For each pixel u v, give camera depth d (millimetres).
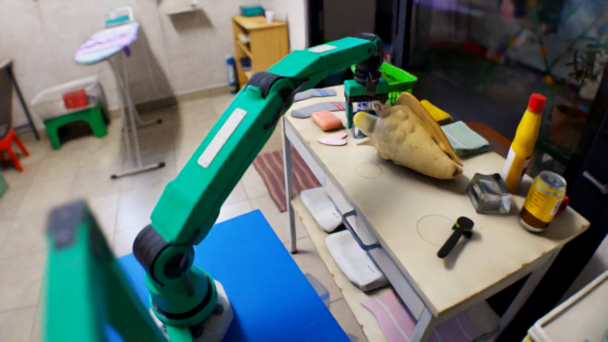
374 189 718
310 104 1095
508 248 552
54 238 184
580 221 586
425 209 657
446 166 668
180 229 506
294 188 1991
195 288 566
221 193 548
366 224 721
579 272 706
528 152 611
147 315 288
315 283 1432
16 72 2436
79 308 146
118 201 1965
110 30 2274
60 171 2293
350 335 1214
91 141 2662
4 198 2035
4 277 1447
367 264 1062
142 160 2349
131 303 253
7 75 2413
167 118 2918
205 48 2994
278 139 2488
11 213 1892
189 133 2648
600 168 621
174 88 3098
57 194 2050
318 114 971
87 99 2653
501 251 548
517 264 520
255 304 705
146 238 521
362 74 804
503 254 542
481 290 488
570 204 719
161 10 2663
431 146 681
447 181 727
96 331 142
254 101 567
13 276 1456
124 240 1687
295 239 1533
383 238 601
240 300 714
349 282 1037
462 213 639
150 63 2884
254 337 639
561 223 588
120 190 2059
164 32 2778
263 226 906
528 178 718
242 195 1968
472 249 560
